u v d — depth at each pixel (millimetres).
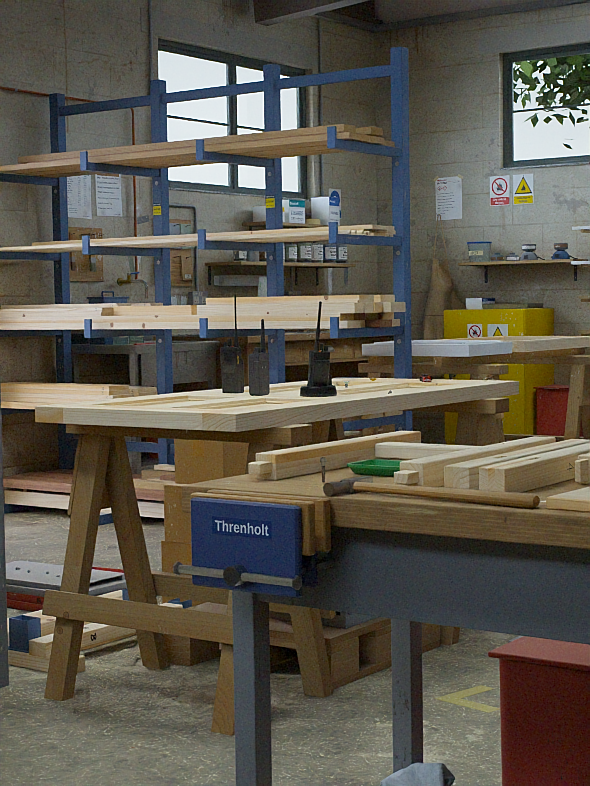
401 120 6501
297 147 6452
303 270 9805
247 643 2103
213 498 1977
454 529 1835
